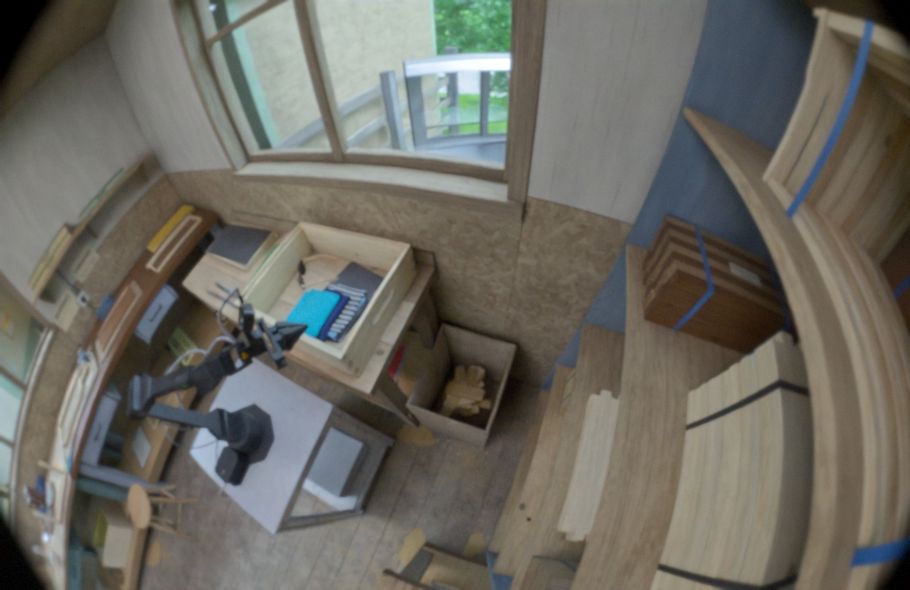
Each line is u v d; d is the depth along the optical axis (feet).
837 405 0.197
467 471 4.458
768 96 0.726
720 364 1.398
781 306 1.129
